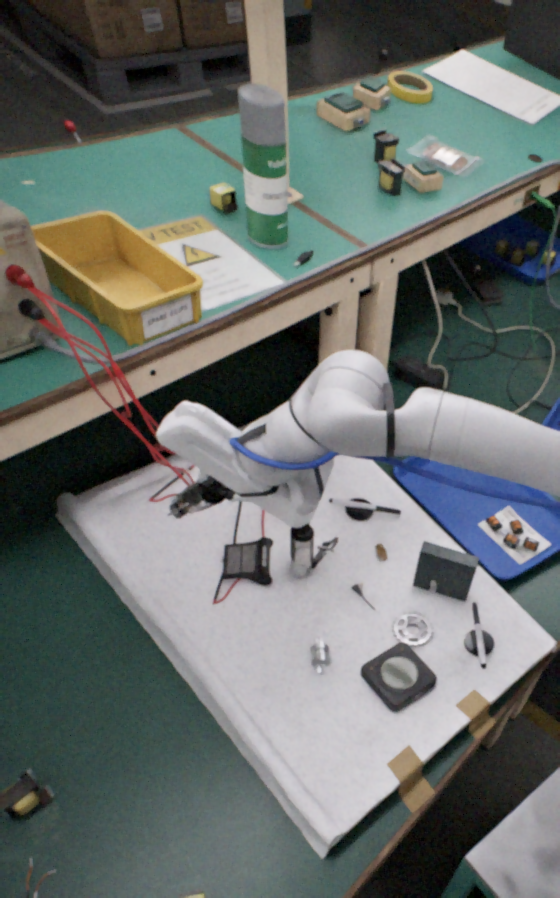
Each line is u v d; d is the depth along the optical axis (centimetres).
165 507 127.8
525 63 196.7
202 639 114.1
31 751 102.6
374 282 135.4
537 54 194.8
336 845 102.9
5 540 121.6
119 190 124.5
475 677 119.9
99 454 136.2
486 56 193.9
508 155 164.1
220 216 126.7
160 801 101.9
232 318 111.5
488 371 175.9
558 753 203.4
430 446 73.6
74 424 100.1
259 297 114.6
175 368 108.5
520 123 175.1
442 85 178.1
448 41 501.4
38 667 109.9
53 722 105.5
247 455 81.8
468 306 190.4
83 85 362.8
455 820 186.2
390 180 141.1
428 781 111.1
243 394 153.6
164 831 99.7
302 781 103.9
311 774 104.7
